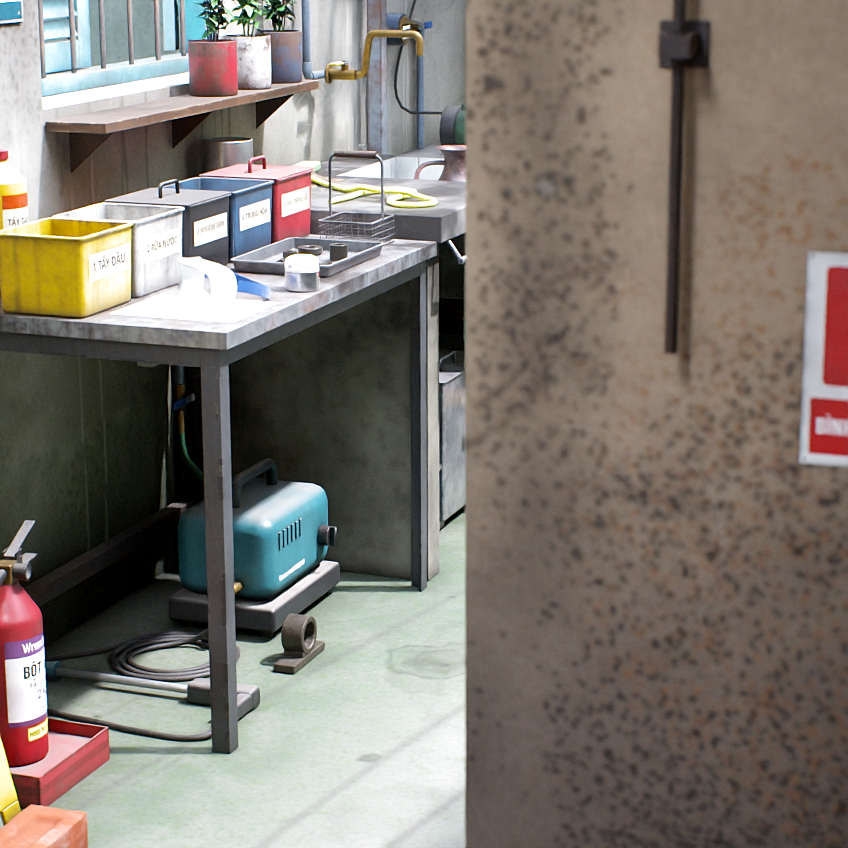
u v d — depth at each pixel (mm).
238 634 4256
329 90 5281
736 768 1968
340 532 4625
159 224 3794
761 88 1815
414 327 4408
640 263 1890
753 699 1946
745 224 1847
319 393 4566
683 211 1865
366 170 5184
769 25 1801
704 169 1849
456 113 5491
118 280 3674
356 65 5431
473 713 2053
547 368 1944
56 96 4281
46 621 4186
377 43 5394
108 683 3994
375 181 4896
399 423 4514
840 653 1906
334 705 3881
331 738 3730
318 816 3414
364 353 4506
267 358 4592
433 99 5976
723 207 1851
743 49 1813
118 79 4540
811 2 1784
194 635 4219
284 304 3698
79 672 3978
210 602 3605
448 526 4976
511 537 1996
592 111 1874
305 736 3739
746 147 1832
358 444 4560
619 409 1928
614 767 2012
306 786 3529
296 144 5121
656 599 1958
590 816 2033
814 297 1839
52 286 3578
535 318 1937
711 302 1874
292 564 4277
